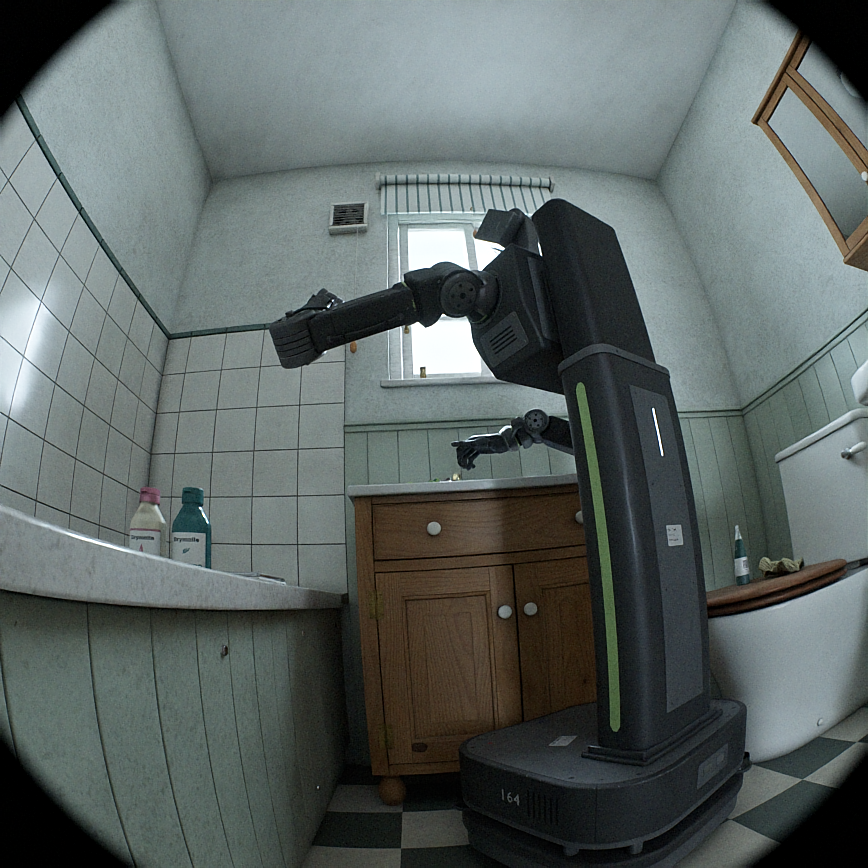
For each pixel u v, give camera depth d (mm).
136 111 1130
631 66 1481
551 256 852
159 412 1549
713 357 1765
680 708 573
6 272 690
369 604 1045
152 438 1513
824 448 1024
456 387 1648
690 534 698
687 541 688
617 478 663
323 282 1772
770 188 1289
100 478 1153
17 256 721
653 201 2067
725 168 1530
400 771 908
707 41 1258
